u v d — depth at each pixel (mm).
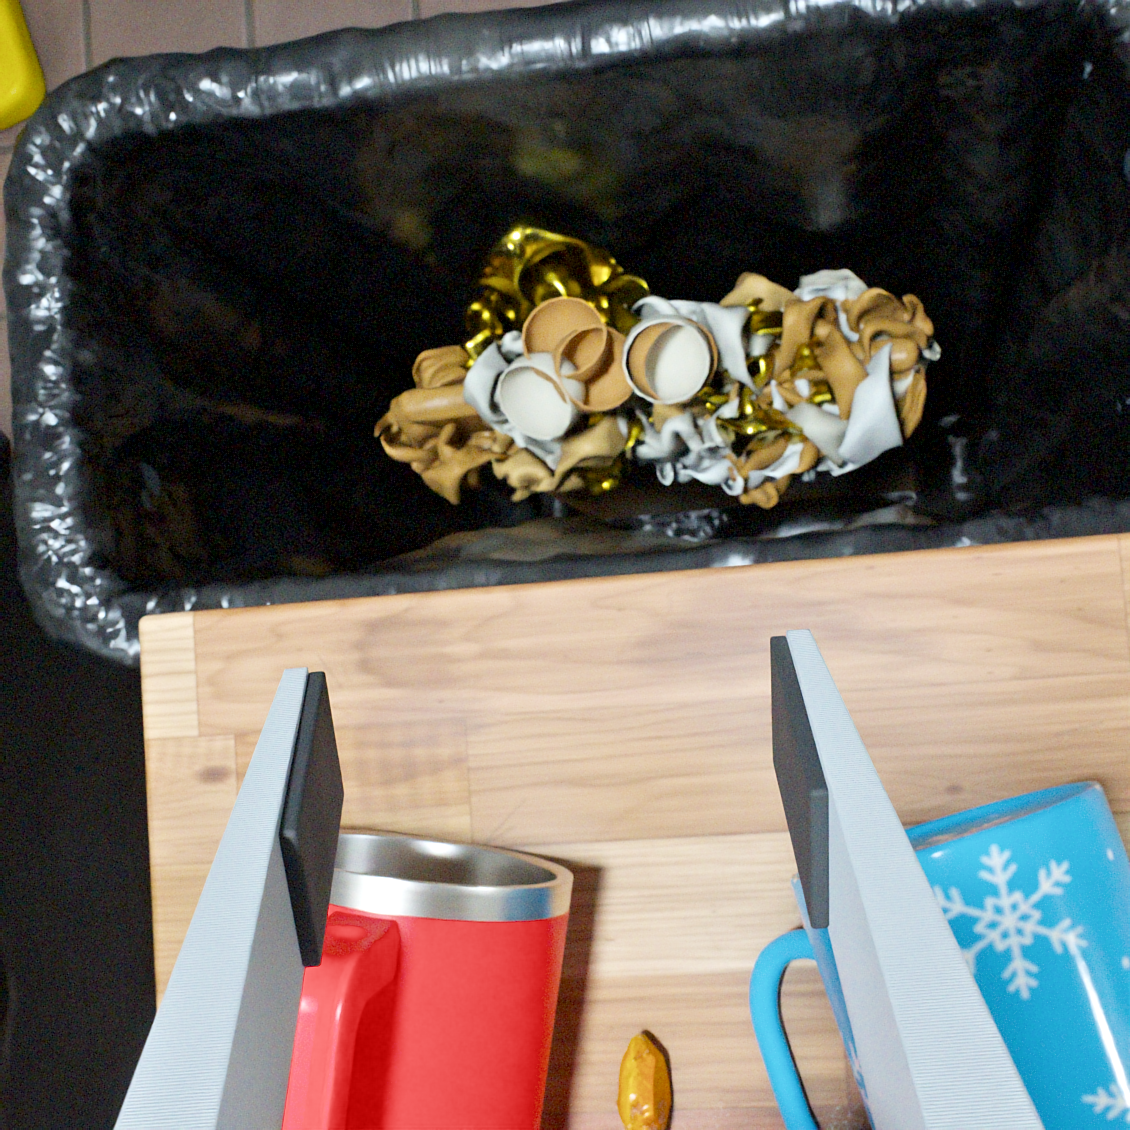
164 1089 150
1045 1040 473
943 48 709
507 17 719
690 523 1406
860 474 1242
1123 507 658
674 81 731
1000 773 573
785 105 739
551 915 534
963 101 758
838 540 675
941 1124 140
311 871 191
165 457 828
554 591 607
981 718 576
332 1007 464
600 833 598
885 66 717
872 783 182
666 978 590
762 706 590
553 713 604
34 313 750
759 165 806
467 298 963
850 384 827
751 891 586
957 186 857
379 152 777
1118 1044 476
